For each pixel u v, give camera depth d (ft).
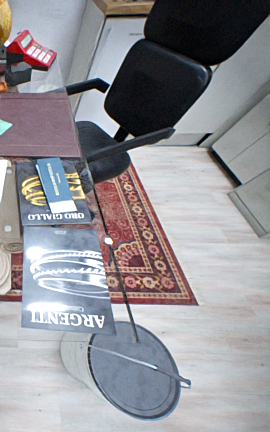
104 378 2.074
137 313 3.606
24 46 3.042
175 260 4.095
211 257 4.133
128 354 2.178
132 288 3.820
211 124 5.257
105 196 5.024
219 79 4.338
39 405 2.976
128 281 3.892
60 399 3.006
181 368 3.170
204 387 3.041
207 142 5.760
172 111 2.609
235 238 4.349
